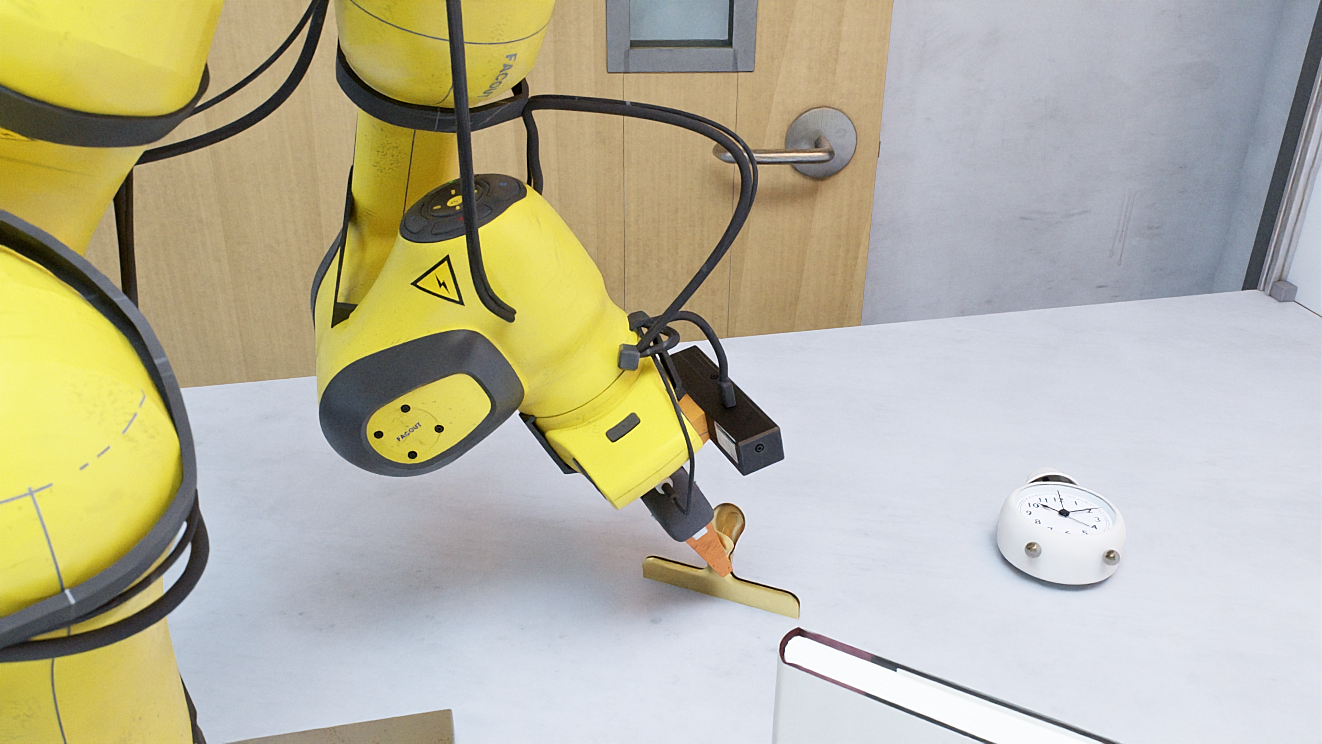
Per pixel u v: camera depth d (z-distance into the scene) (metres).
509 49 0.547
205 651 0.787
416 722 0.706
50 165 0.397
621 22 1.274
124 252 0.464
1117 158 1.692
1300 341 1.219
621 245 1.400
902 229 1.671
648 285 1.427
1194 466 1.002
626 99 1.317
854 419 1.069
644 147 1.345
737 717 0.736
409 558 0.879
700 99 1.322
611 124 1.330
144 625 0.345
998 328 1.242
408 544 0.895
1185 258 1.801
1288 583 0.862
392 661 0.779
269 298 1.407
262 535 0.904
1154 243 1.776
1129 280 1.798
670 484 0.717
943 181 1.649
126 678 0.424
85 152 0.395
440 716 0.711
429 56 0.535
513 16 0.536
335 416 0.631
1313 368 1.165
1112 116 1.659
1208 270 1.821
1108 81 1.632
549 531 0.911
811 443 1.031
